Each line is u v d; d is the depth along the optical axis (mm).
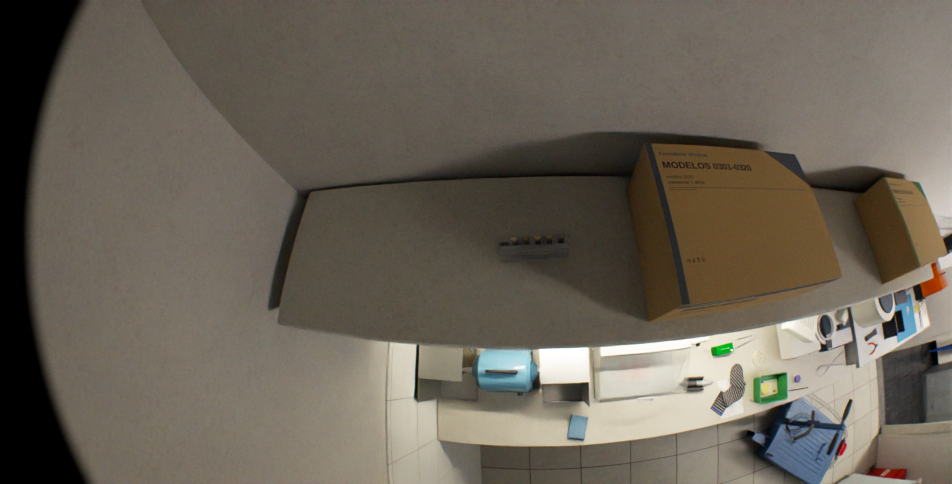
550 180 428
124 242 86
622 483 1523
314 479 336
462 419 1037
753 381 1088
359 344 623
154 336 118
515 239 339
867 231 401
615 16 221
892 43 154
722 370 1122
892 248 335
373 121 319
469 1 202
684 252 277
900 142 298
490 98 309
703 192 307
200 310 206
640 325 345
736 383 1079
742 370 1114
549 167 431
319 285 353
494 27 229
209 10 104
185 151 177
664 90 299
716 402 1061
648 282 347
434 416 1011
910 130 264
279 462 271
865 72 209
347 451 471
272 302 360
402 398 786
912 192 340
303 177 400
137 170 101
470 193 418
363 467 508
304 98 260
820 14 170
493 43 245
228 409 212
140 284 108
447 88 290
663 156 326
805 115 303
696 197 304
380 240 385
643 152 338
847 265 377
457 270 370
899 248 317
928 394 1334
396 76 265
